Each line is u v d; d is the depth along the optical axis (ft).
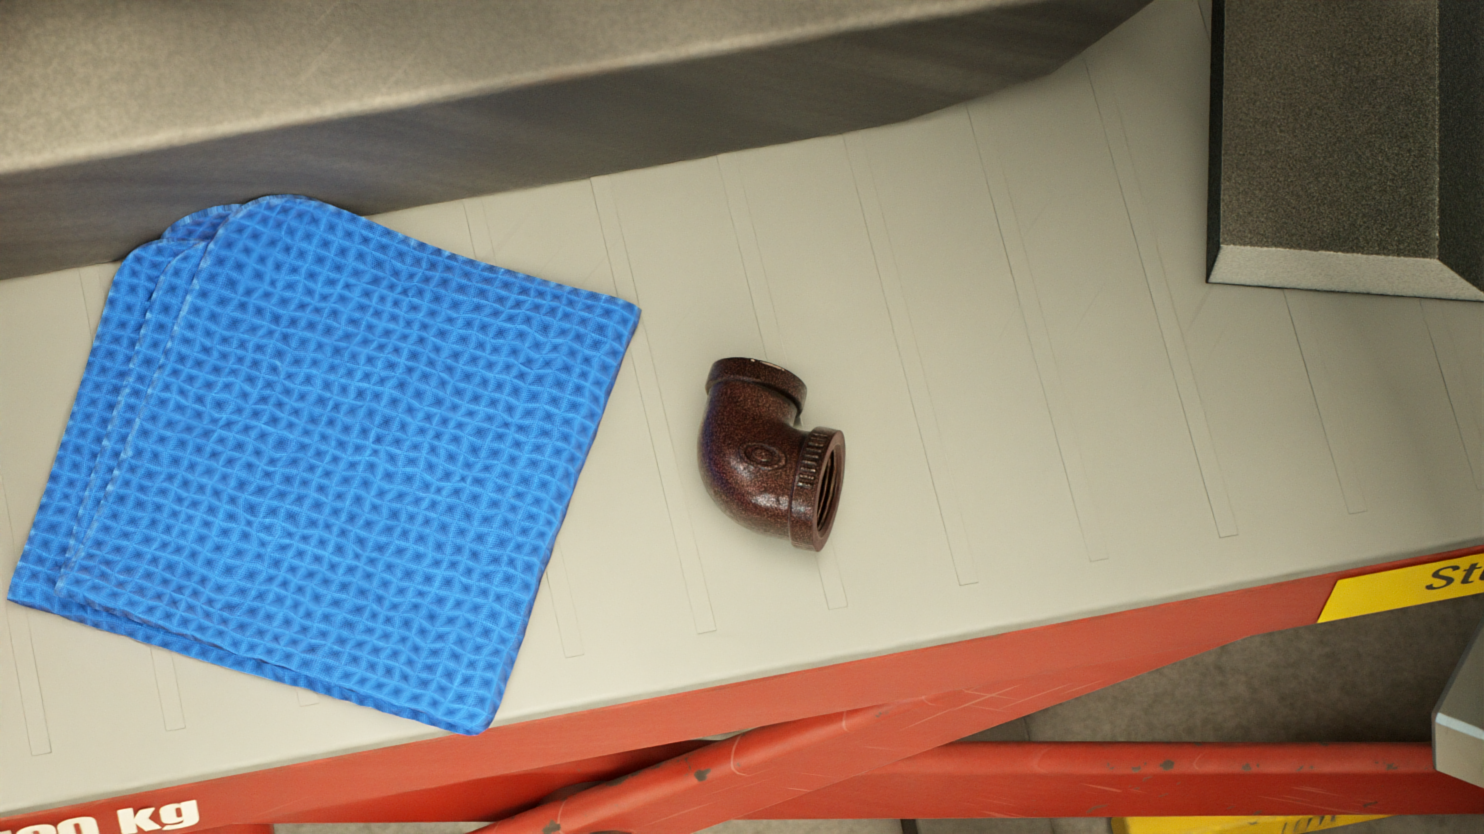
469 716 4.073
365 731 4.101
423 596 4.114
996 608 4.146
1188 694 6.405
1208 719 6.392
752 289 4.259
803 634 4.136
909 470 4.195
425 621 4.105
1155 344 4.242
